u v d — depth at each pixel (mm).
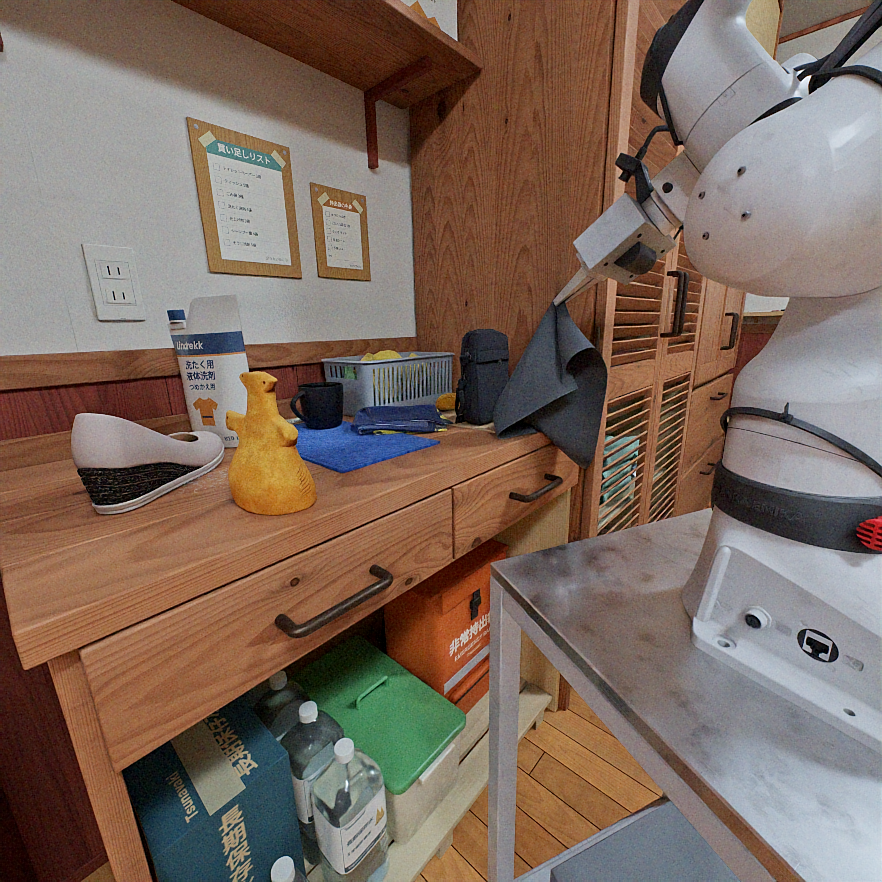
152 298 768
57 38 632
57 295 675
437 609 950
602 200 846
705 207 274
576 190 860
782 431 314
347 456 665
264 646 439
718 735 280
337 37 821
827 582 299
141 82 710
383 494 531
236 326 698
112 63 681
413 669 1025
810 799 242
